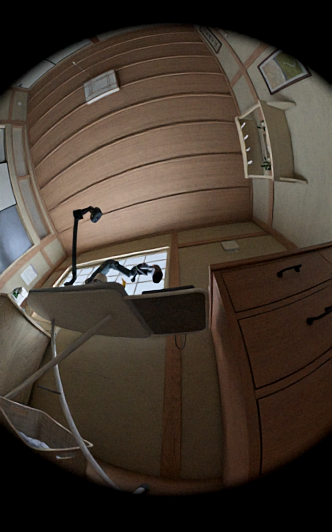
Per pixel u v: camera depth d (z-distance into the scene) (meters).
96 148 1.239
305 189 0.618
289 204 0.887
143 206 1.764
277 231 1.200
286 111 0.319
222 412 0.263
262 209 1.413
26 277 1.243
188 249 1.456
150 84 0.681
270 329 0.214
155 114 1.011
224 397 0.268
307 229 0.728
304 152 0.443
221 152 1.291
